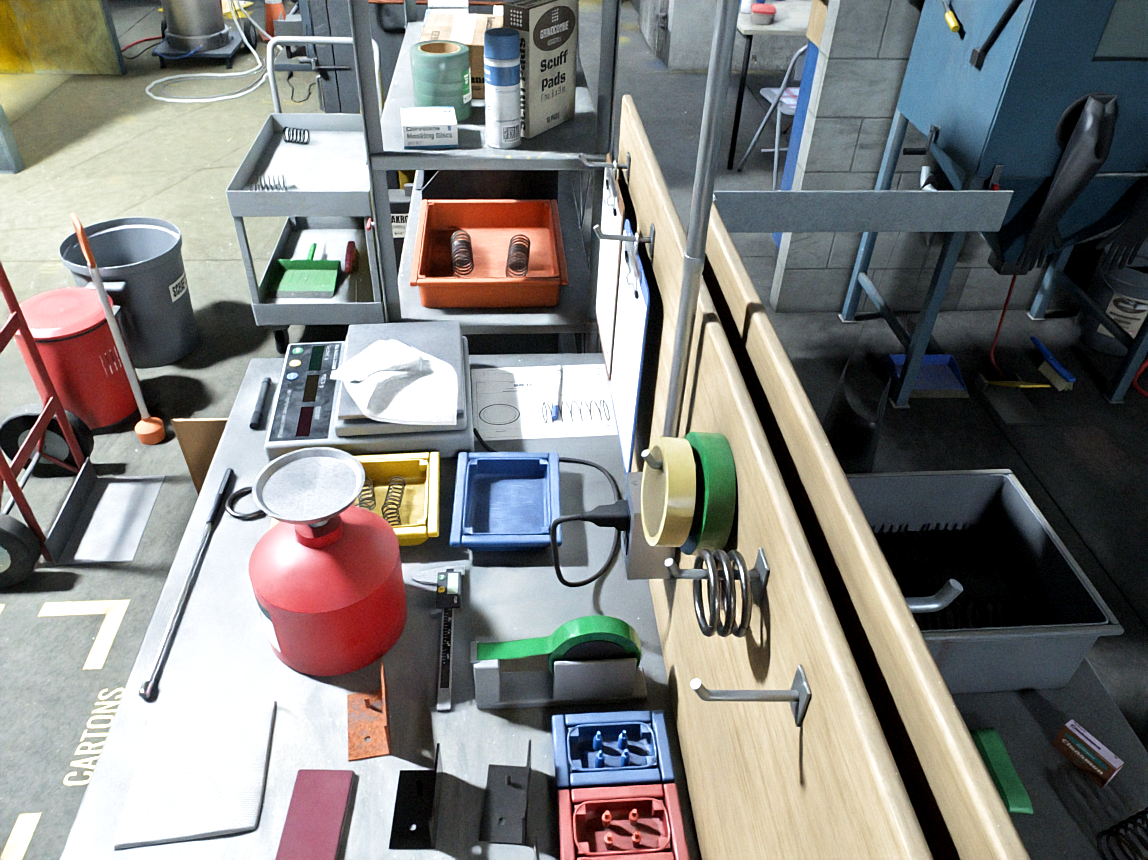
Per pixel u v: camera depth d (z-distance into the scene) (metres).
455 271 1.948
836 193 1.088
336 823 0.940
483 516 1.325
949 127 2.689
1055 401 3.162
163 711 1.045
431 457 1.367
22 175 4.430
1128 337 3.091
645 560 1.031
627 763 1.001
